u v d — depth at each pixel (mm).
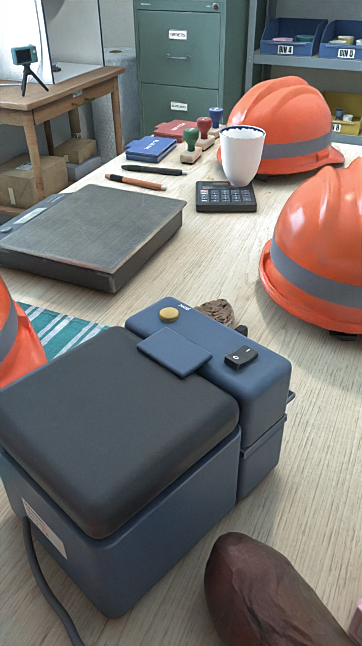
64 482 299
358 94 2808
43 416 338
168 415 338
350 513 422
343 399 526
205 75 2499
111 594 330
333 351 587
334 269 559
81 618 360
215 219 865
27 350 548
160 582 379
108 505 288
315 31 2729
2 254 722
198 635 350
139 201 810
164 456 313
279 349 591
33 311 656
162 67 2564
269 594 313
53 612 363
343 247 552
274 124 931
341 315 577
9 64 2342
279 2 2764
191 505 357
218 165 1069
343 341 601
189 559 393
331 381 548
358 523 415
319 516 420
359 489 441
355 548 398
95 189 851
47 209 829
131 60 2923
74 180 2711
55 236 718
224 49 2400
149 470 306
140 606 366
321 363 571
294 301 607
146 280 713
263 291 688
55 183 2528
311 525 414
